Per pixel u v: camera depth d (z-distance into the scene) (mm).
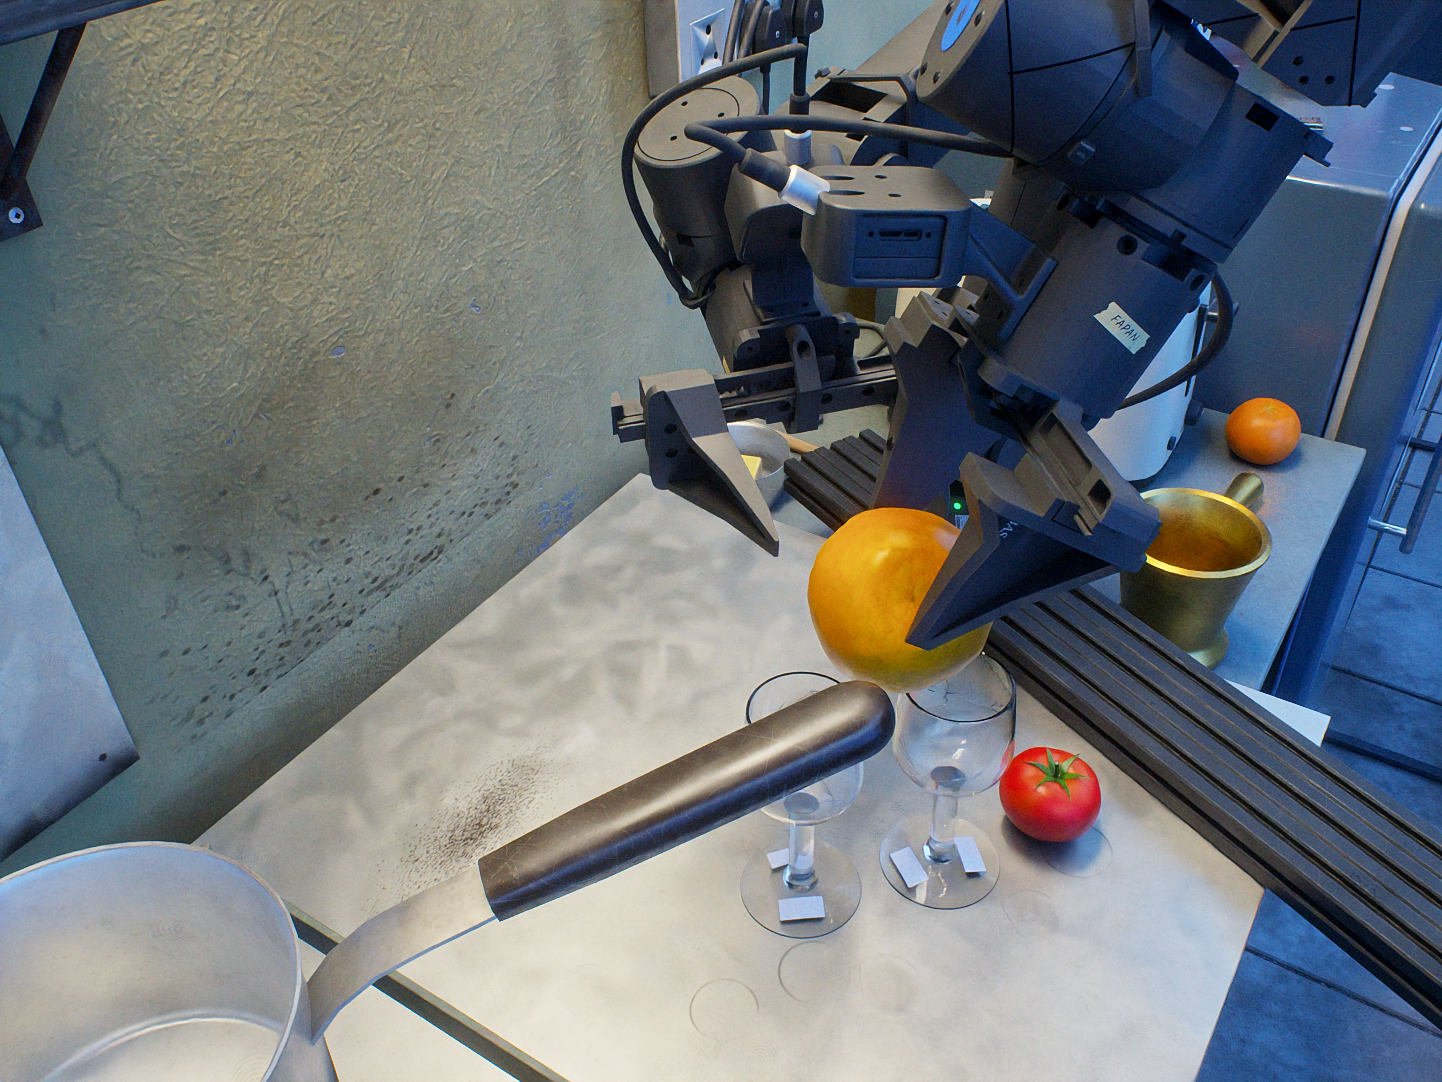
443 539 992
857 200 386
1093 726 824
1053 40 360
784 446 1152
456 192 887
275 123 746
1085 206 406
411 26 809
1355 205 1116
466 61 857
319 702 931
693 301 604
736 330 577
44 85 549
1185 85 369
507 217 939
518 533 1074
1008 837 771
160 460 751
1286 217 1153
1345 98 358
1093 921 722
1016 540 423
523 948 718
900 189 398
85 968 460
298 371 817
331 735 855
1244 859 742
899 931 720
